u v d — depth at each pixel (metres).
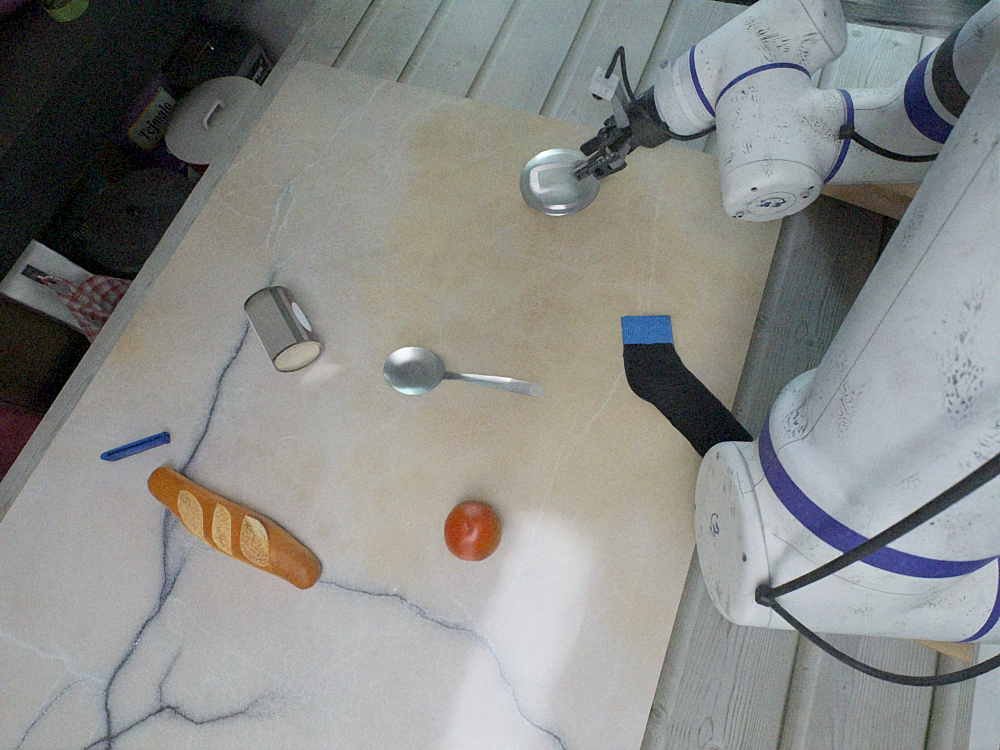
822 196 0.781
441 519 0.685
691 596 0.624
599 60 0.916
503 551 0.663
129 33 0.949
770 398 0.691
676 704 0.590
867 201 0.707
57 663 0.677
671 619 0.618
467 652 0.630
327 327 0.798
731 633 0.607
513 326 0.765
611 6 0.956
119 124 1.441
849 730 0.565
